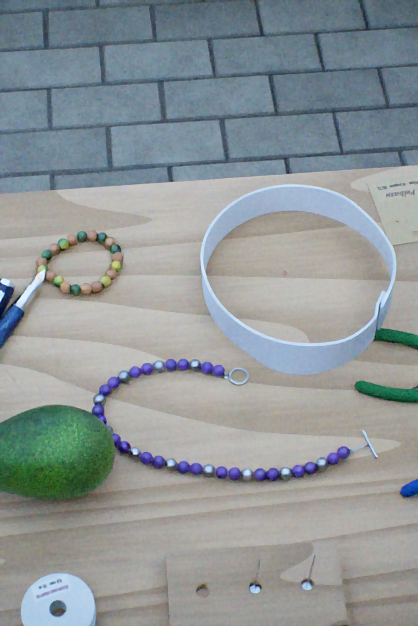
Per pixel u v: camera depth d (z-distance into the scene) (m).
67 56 2.165
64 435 0.819
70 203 1.019
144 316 0.957
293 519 0.862
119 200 1.022
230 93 2.121
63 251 0.991
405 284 0.980
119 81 2.135
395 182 1.039
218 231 0.987
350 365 0.935
